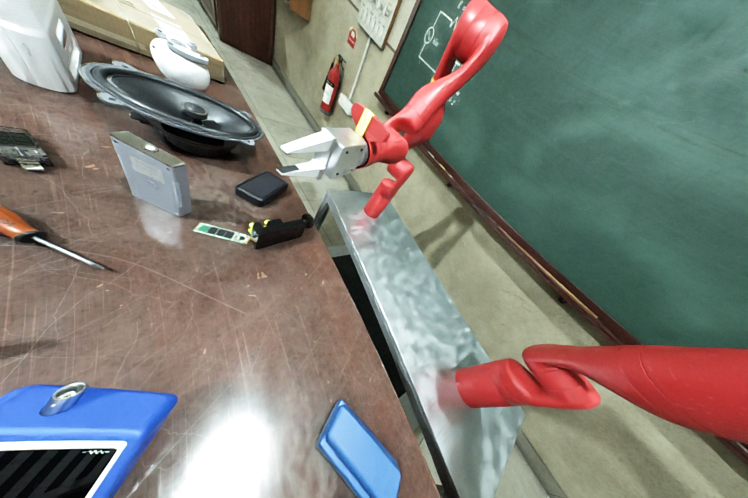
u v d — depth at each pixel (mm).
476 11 509
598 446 1227
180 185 368
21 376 265
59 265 319
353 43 2009
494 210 1309
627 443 1157
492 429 691
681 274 942
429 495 358
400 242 1029
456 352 789
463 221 1481
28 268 309
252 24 2848
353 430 319
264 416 311
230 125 536
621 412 1143
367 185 2152
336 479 314
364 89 1991
